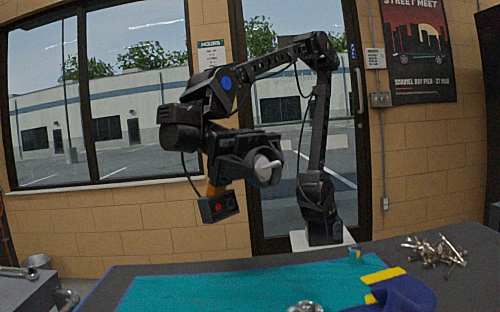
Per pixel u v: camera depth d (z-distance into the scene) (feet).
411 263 1.503
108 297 1.460
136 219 7.141
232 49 6.744
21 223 7.102
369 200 7.214
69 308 1.575
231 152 1.540
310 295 1.371
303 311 1.047
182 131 1.509
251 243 7.266
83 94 6.993
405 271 1.424
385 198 7.057
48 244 7.181
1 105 6.942
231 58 6.767
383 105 6.808
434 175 7.189
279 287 1.479
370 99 6.888
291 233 3.008
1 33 6.695
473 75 6.909
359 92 6.694
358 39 6.769
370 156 7.091
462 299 1.072
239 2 6.623
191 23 6.653
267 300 1.373
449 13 6.706
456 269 1.325
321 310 1.092
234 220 7.191
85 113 7.048
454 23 6.739
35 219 7.095
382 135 6.972
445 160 7.152
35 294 1.593
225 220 7.186
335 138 7.088
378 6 6.678
